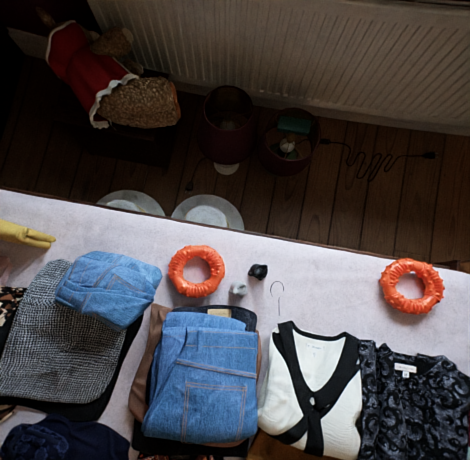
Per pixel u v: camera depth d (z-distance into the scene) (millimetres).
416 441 855
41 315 871
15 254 951
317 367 895
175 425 723
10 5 1470
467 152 1718
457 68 1246
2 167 1632
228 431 731
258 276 868
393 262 951
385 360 865
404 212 1658
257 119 1719
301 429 810
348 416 802
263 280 960
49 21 1202
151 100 1159
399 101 1442
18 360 861
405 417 882
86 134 1426
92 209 995
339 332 943
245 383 767
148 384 831
